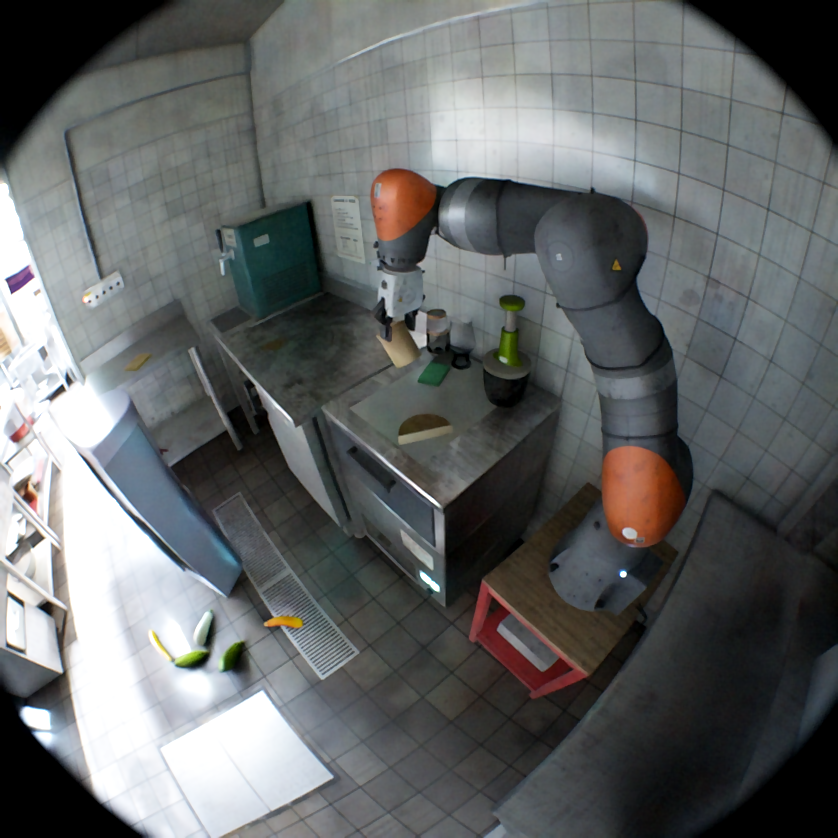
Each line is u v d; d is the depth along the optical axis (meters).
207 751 0.811
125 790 0.539
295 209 1.364
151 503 0.966
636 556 0.641
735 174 0.363
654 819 0.219
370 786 0.804
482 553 1.206
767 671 0.341
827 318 0.341
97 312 1.355
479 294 1.074
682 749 0.301
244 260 1.334
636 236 0.363
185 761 0.744
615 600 0.708
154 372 1.819
